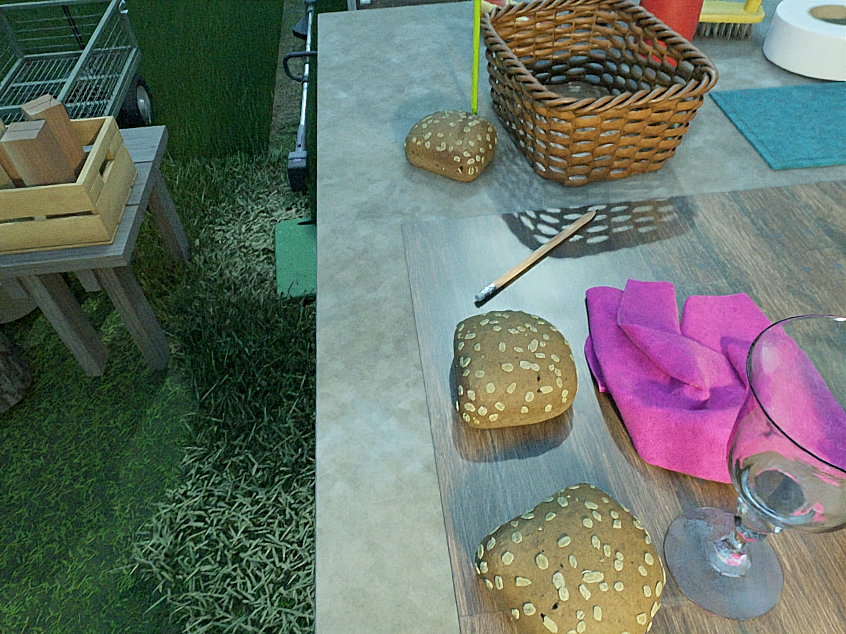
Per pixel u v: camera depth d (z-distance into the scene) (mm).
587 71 808
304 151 2357
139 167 1696
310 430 1670
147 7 3530
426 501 424
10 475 1611
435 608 376
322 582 389
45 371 1848
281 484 1516
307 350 1777
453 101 803
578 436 453
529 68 794
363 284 574
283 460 1611
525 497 422
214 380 1715
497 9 736
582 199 650
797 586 376
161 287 2018
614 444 448
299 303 1913
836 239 590
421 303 553
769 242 591
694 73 644
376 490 431
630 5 731
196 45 3137
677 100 598
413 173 695
